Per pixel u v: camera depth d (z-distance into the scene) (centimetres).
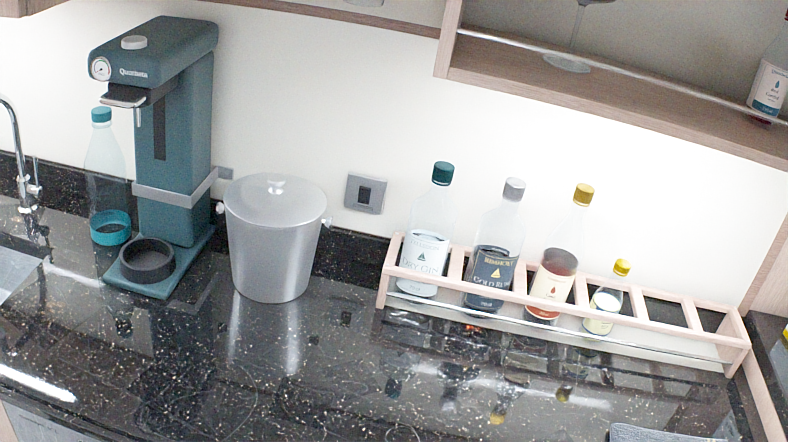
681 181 103.2
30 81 112.7
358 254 120.9
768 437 95.1
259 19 100.1
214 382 90.0
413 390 95.9
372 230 118.8
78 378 84.3
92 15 103.2
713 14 86.6
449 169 100.2
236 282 107.6
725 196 103.1
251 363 94.8
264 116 109.6
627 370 106.7
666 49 91.4
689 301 112.1
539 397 98.4
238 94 108.1
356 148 110.3
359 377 96.4
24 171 111.9
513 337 110.2
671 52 91.5
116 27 104.0
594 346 111.0
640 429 91.9
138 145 102.2
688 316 108.3
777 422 93.6
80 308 96.7
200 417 83.9
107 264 107.7
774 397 96.9
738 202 103.2
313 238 103.6
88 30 105.0
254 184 103.8
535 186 108.7
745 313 115.7
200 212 113.1
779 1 83.0
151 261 108.2
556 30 93.3
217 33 98.4
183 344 95.2
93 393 82.7
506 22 94.0
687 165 101.5
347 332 104.7
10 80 113.2
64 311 95.2
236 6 99.3
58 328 91.7
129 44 81.5
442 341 106.6
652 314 117.7
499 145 105.7
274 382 92.4
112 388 84.4
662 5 87.7
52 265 104.1
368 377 96.7
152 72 80.8
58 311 94.9
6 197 118.8
